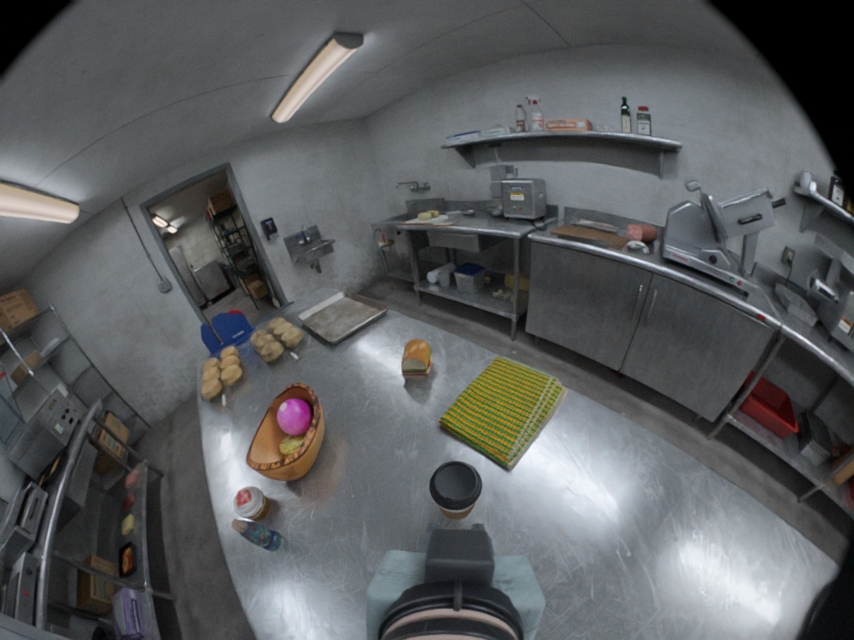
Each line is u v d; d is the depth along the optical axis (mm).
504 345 1934
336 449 491
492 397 478
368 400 572
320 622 256
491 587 86
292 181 2216
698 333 722
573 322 1387
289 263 2654
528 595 82
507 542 296
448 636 61
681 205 659
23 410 721
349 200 2717
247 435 572
